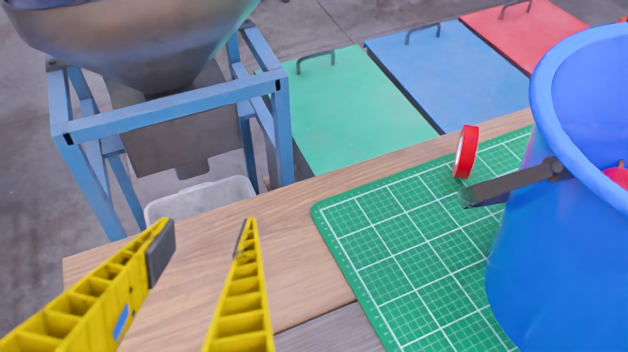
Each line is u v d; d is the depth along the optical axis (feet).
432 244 1.931
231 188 4.304
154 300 1.782
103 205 2.508
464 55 3.825
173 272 1.863
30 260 4.952
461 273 1.839
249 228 0.637
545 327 1.452
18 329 0.411
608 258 1.121
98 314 0.447
